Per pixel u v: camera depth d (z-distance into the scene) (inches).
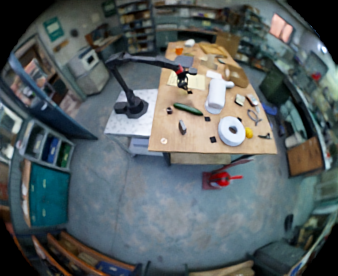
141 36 84.34
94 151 57.27
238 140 19.92
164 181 49.63
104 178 50.97
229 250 32.87
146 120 29.54
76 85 62.69
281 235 27.84
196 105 26.26
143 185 49.27
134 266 29.13
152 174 51.13
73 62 43.36
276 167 46.88
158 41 78.26
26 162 21.01
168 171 51.33
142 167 52.62
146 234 39.92
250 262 21.89
